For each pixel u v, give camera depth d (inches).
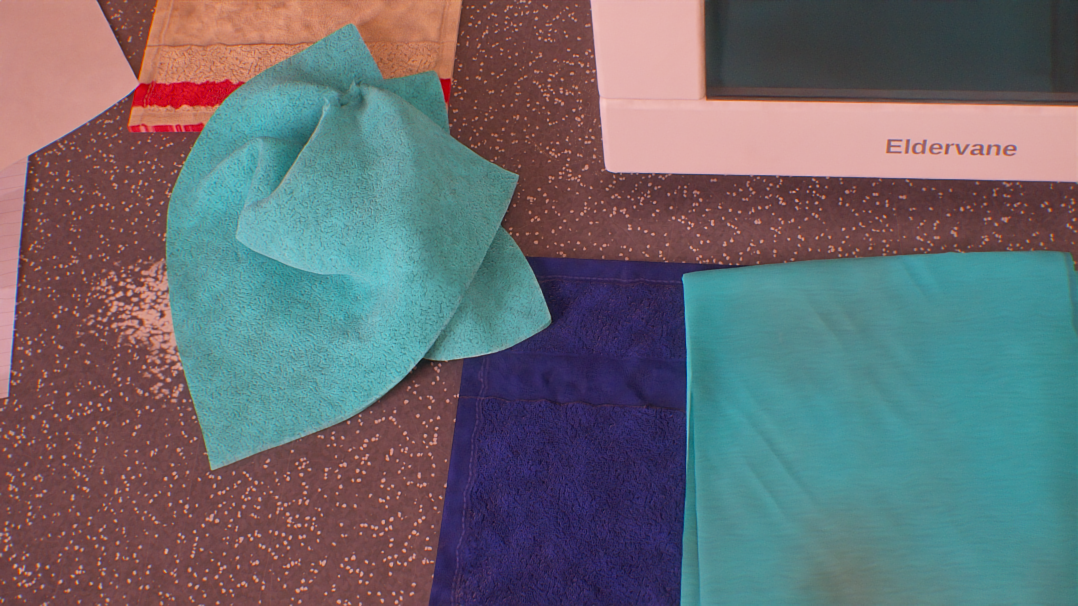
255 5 35.26
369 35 34.46
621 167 31.20
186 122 33.80
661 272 30.67
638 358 29.79
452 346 30.16
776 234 31.02
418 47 34.14
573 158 32.45
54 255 32.64
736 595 27.04
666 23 28.31
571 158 32.45
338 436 29.84
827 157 30.36
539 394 29.63
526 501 28.58
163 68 34.63
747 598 26.99
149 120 33.94
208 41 34.88
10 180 33.68
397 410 29.98
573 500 28.49
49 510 29.70
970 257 29.79
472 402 29.70
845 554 27.23
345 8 34.92
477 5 34.77
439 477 29.19
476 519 28.51
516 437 29.24
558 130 32.84
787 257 30.73
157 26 35.27
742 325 29.65
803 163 30.55
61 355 31.40
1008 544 27.00
